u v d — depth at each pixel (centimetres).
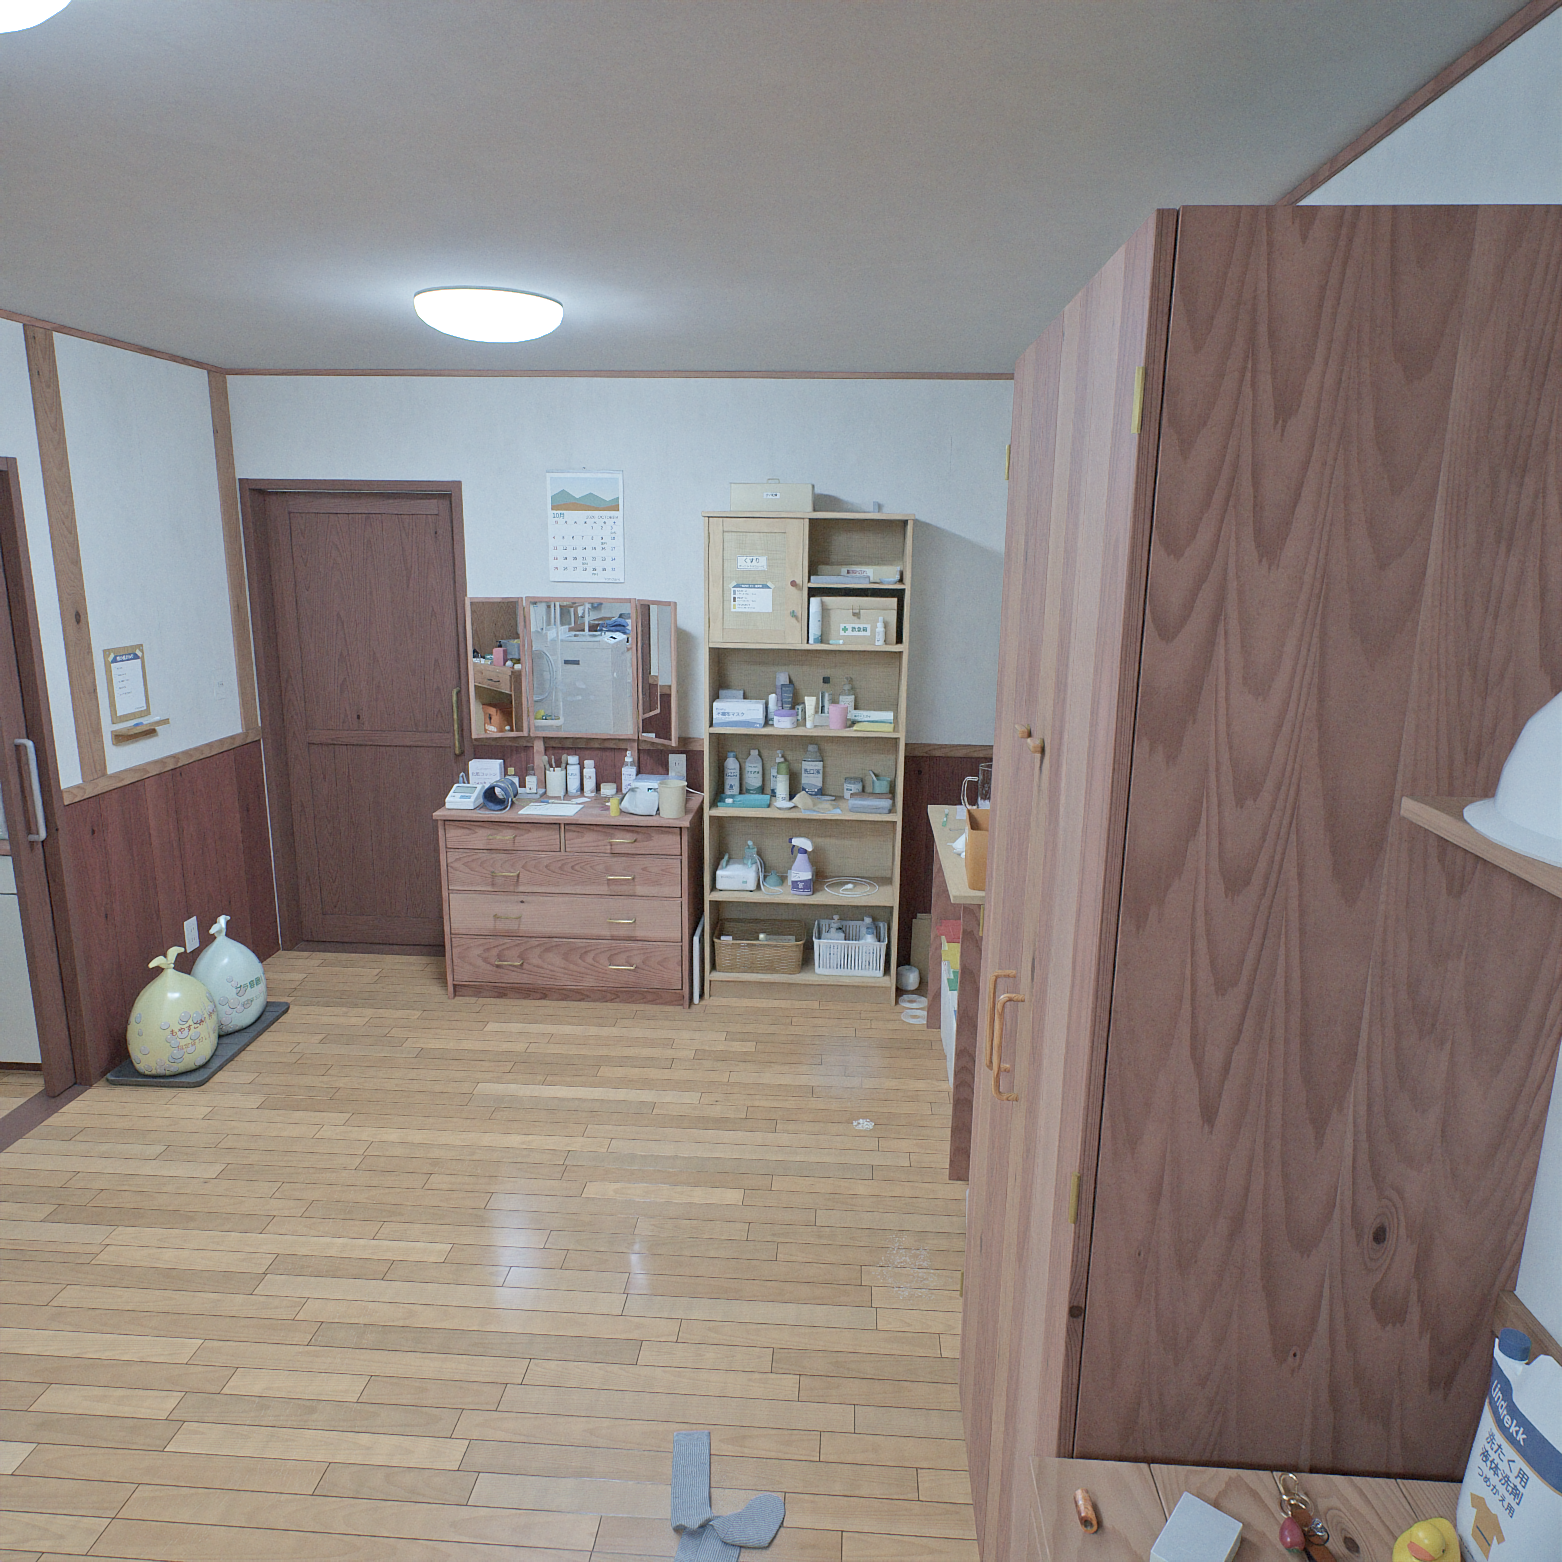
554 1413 225.7
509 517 425.2
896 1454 216.9
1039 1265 141.4
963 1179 309.1
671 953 413.9
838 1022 408.9
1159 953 114.0
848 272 251.9
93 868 353.2
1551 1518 96.5
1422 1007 113.5
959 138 166.2
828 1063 377.0
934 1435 221.6
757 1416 225.7
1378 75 141.7
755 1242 281.1
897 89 148.3
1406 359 100.2
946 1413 227.2
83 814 347.9
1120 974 114.8
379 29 132.7
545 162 179.7
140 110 159.7
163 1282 263.1
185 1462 212.6
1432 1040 114.2
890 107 154.6
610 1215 291.5
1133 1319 123.6
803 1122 338.9
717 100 153.0
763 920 448.2
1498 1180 117.2
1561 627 104.5
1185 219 98.9
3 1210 289.9
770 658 428.2
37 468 325.4
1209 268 99.6
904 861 444.5
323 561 444.2
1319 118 156.4
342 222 216.7
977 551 416.9
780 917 451.2
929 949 441.6
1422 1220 118.7
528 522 425.2
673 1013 414.5
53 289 282.3
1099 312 121.1
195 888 408.9
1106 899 113.3
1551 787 78.8
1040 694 152.2
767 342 345.2
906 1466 214.1
